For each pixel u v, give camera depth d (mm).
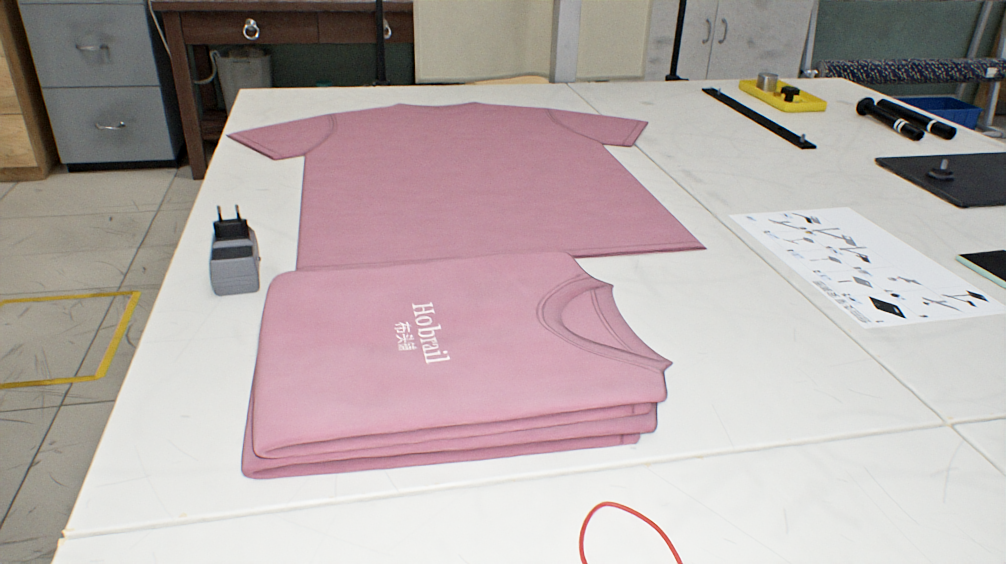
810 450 598
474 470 565
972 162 1223
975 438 618
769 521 530
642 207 1023
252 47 3275
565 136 1294
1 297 2225
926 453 600
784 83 1649
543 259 802
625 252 902
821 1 3903
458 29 1877
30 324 2101
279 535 504
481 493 544
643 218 989
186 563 481
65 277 2345
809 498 551
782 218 1015
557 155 1203
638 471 570
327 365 629
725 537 515
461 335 673
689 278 853
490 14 1882
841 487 562
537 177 1112
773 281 853
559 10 1582
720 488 557
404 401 580
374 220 954
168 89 3147
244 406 623
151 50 2941
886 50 4122
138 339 2052
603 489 552
